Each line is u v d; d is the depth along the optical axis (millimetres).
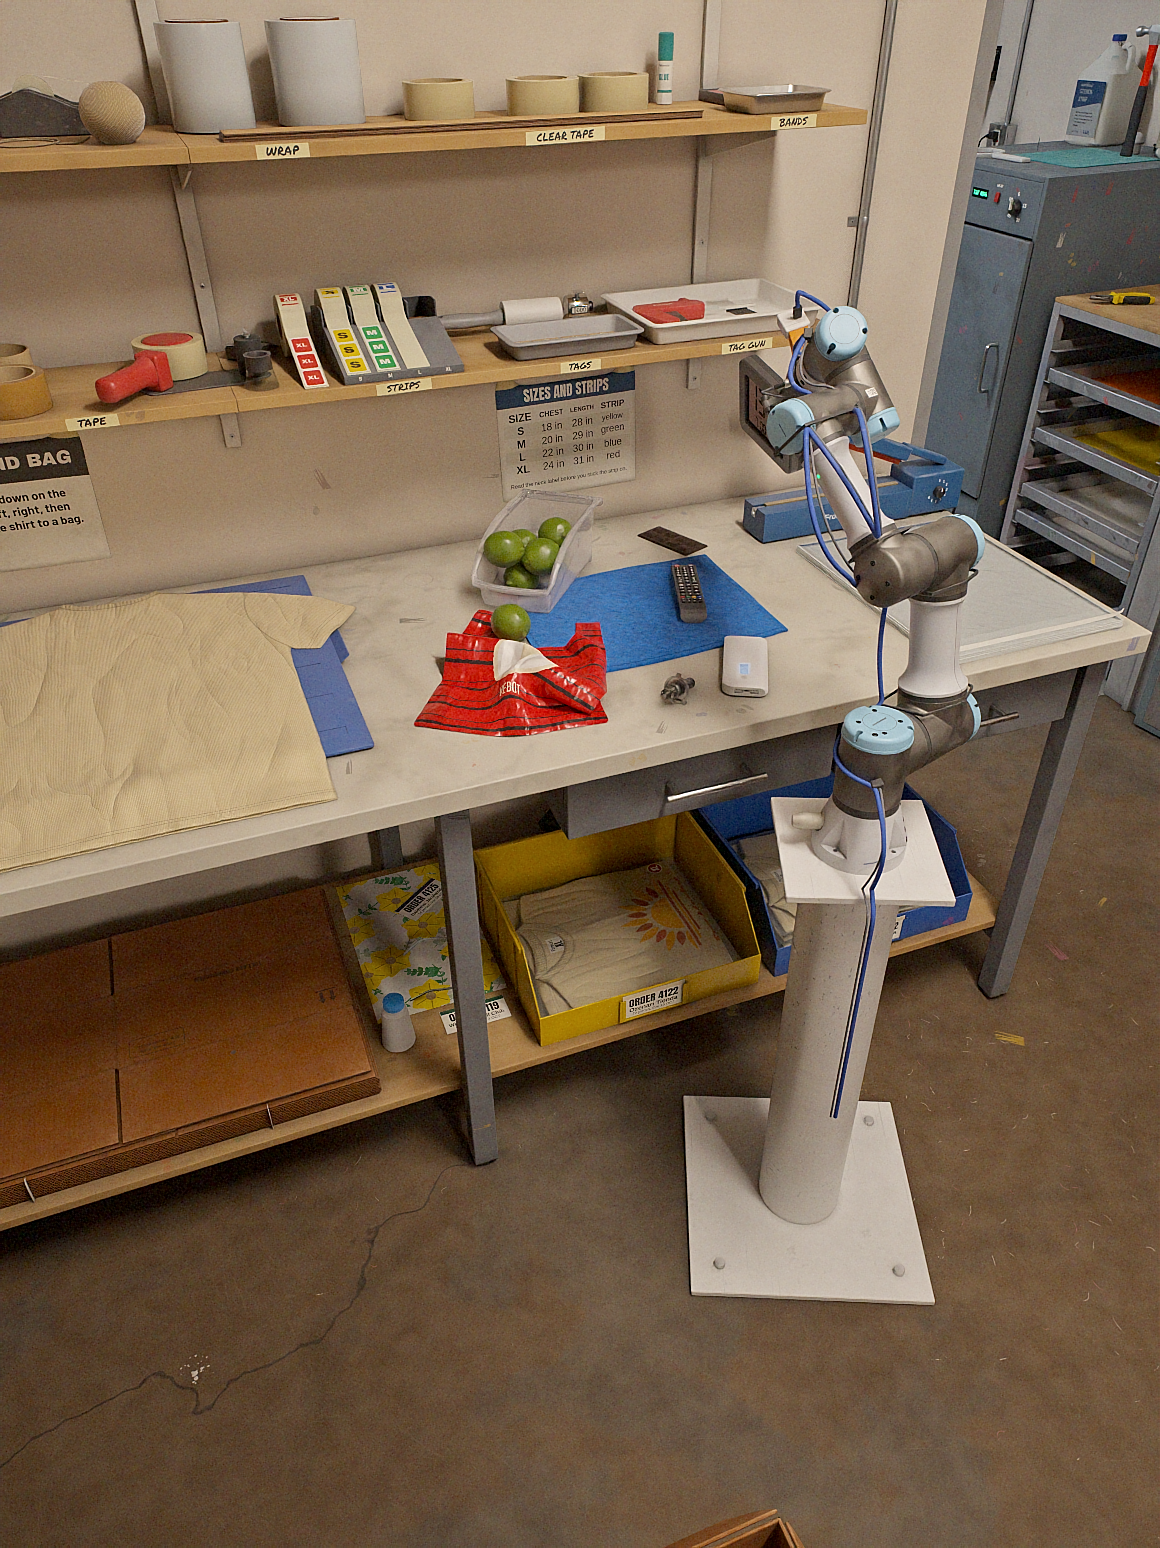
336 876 2554
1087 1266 1927
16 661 1803
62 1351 1826
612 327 1916
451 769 1575
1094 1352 1810
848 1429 1717
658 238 2025
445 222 1883
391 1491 1654
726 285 2079
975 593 1970
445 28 1734
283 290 1851
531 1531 1610
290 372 1756
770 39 1911
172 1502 1647
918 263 2238
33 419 1577
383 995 2173
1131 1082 2240
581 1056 2302
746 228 2073
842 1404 1746
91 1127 1864
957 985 2454
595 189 1940
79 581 1989
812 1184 1909
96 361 1810
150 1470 1682
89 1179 1843
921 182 2147
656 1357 1806
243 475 1990
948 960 2515
